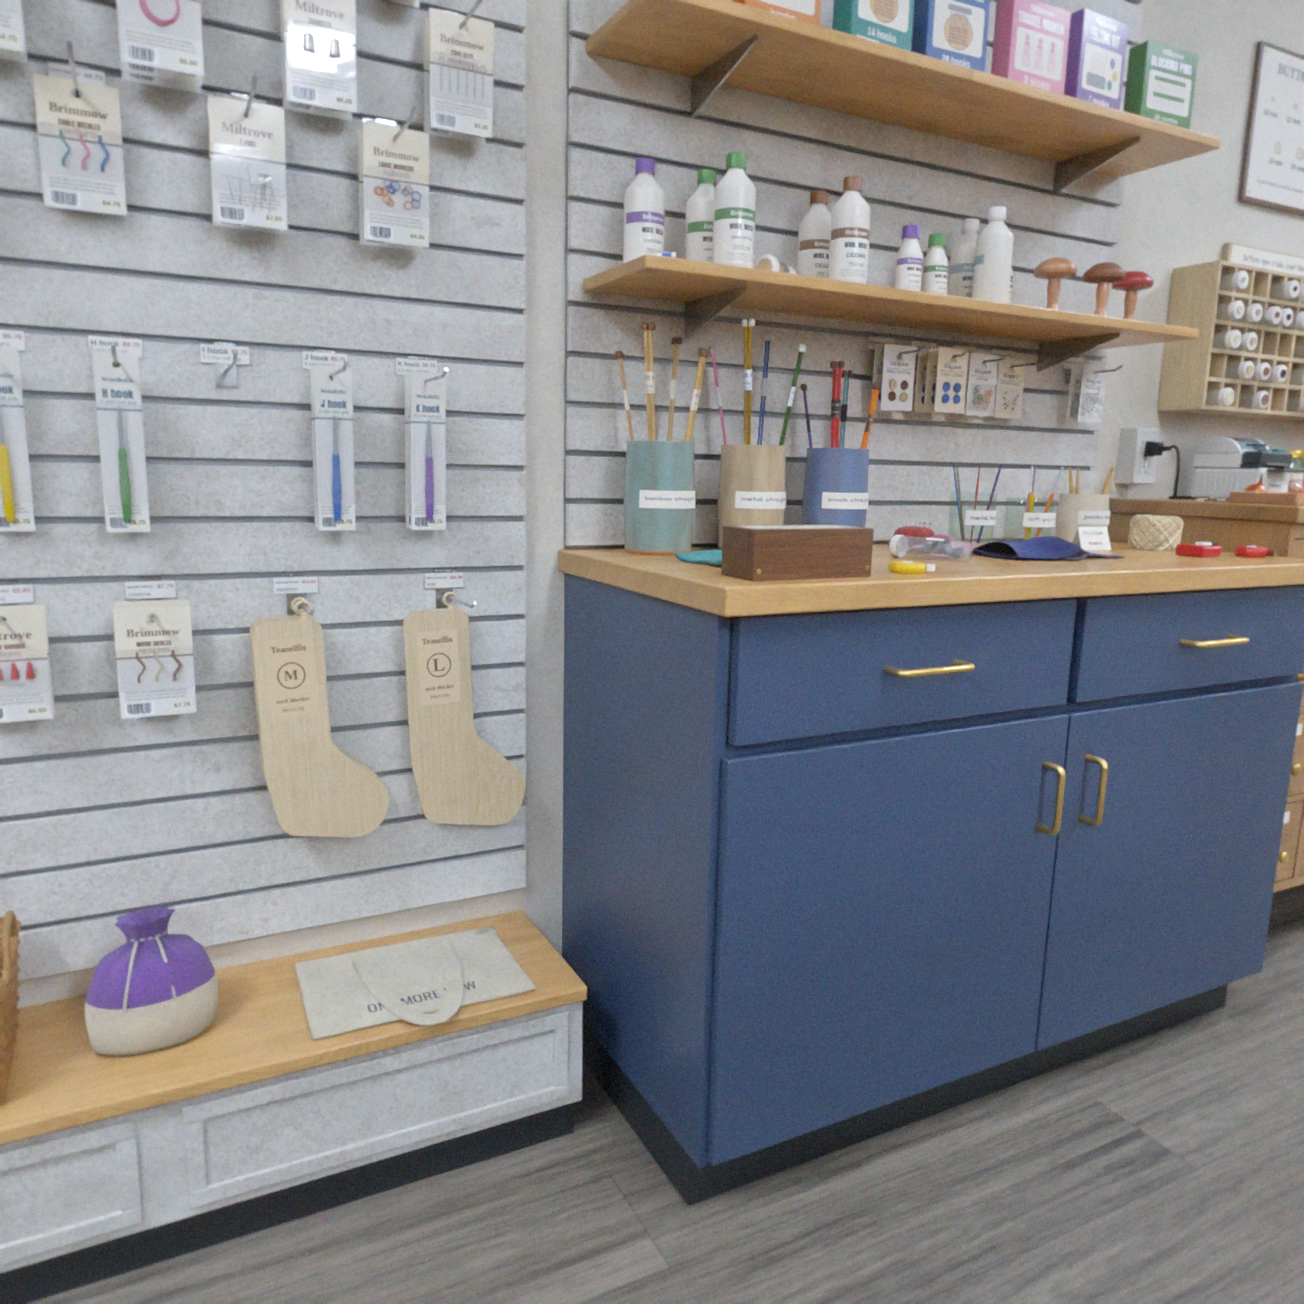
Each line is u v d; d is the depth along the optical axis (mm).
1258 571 1550
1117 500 2065
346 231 1309
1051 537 1629
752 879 1206
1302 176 2210
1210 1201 1357
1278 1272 1238
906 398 1719
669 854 1288
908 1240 1275
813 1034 1299
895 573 1283
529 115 1412
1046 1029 1527
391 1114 1296
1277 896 2363
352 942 1501
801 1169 1401
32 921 1276
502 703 1528
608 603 1412
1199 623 1530
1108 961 1571
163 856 1340
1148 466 2089
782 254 1621
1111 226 1955
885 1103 1386
